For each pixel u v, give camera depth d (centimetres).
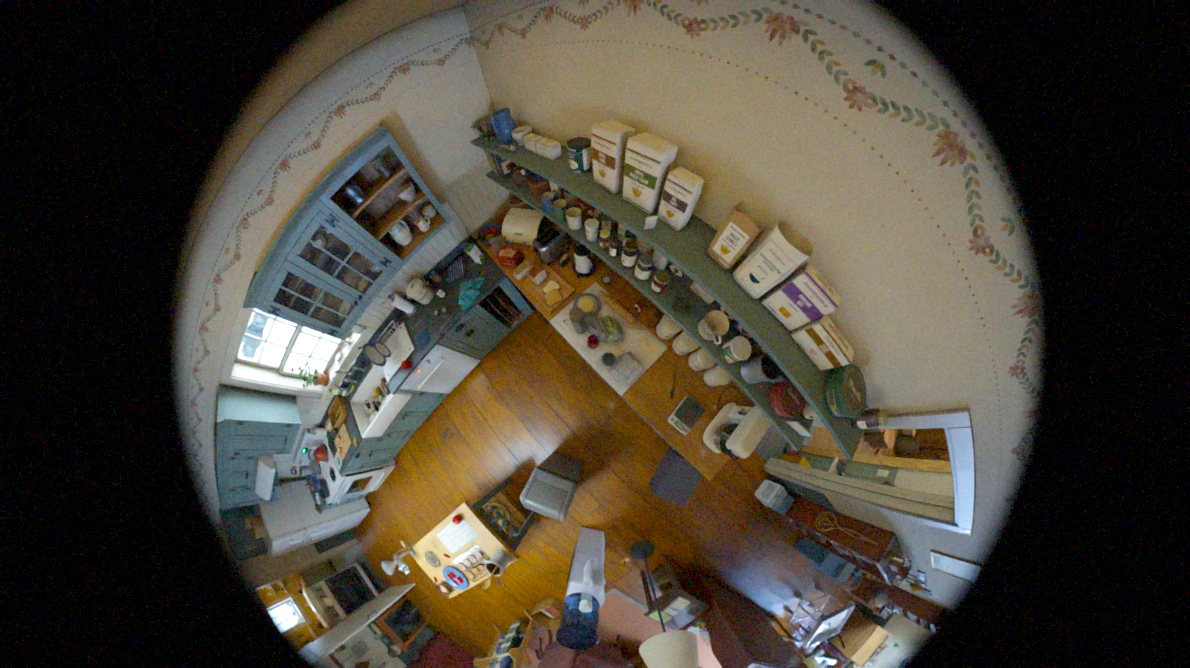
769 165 36.6
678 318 91.3
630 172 57.6
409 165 63.6
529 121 81.4
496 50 41.4
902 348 29.9
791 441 75.8
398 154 54.6
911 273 20.3
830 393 48.7
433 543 100.2
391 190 78.3
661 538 177.1
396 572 133.1
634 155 50.8
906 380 30.9
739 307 59.3
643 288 95.0
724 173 48.6
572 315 118.9
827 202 31.1
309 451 85.1
